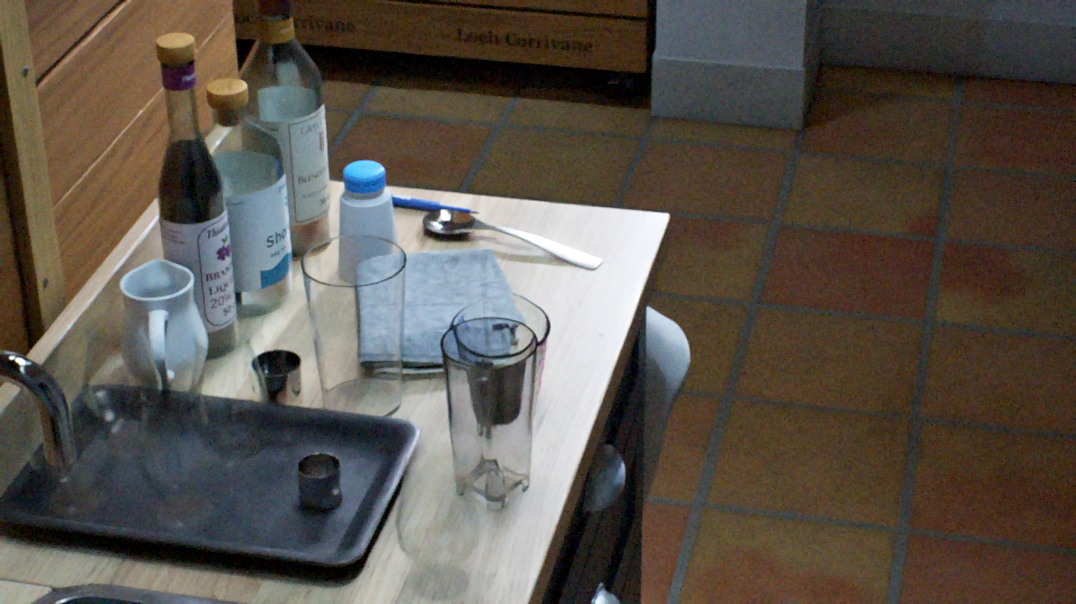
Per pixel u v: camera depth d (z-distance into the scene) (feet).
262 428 5.760
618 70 14.202
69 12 5.992
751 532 10.244
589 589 6.450
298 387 5.847
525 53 14.298
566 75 14.903
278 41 6.306
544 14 14.130
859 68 14.955
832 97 14.540
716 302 12.163
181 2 6.811
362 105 14.524
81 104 6.137
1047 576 9.924
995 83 14.712
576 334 6.211
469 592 5.166
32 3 5.755
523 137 14.048
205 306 6.011
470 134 14.095
